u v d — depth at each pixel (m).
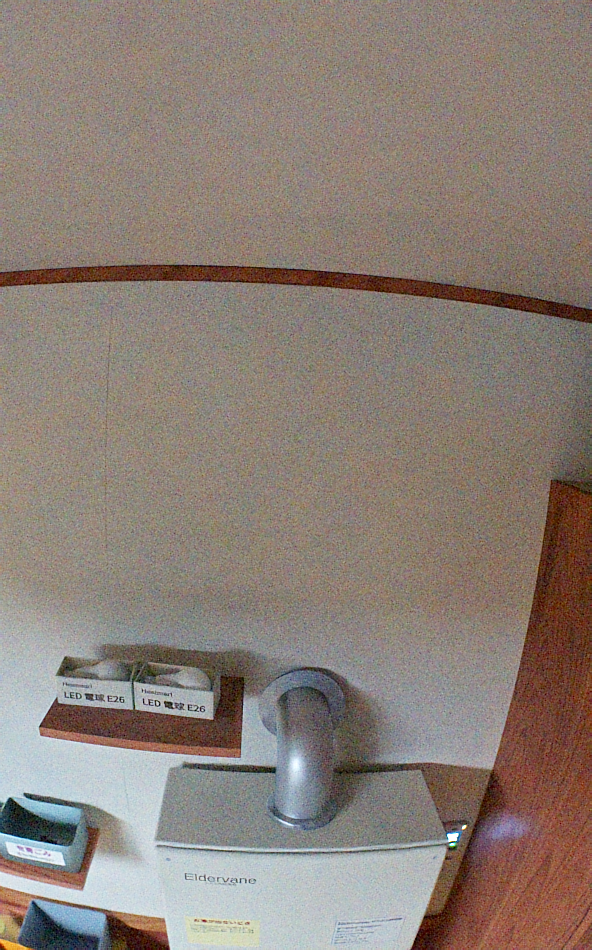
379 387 0.893
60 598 0.928
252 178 0.440
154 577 0.928
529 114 0.262
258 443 0.899
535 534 0.945
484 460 0.919
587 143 0.279
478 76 0.231
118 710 0.816
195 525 0.916
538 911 0.694
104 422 0.883
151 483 0.902
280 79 0.261
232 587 0.936
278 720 0.891
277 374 0.883
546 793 0.792
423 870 0.767
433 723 1.000
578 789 0.699
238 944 0.789
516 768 0.923
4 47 0.194
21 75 0.228
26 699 0.959
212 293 0.857
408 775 0.963
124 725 0.777
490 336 0.886
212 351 0.872
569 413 0.912
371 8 0.182
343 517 0.924
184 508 0.911
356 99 0.281
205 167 0.413
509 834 0.886
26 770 0.988
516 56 0.201
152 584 0.930
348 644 0.962
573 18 0.154
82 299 0.848
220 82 0.265
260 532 0.923
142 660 0.952
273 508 0.917
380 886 0.769
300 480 0.912
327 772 0.823
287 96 0.283
